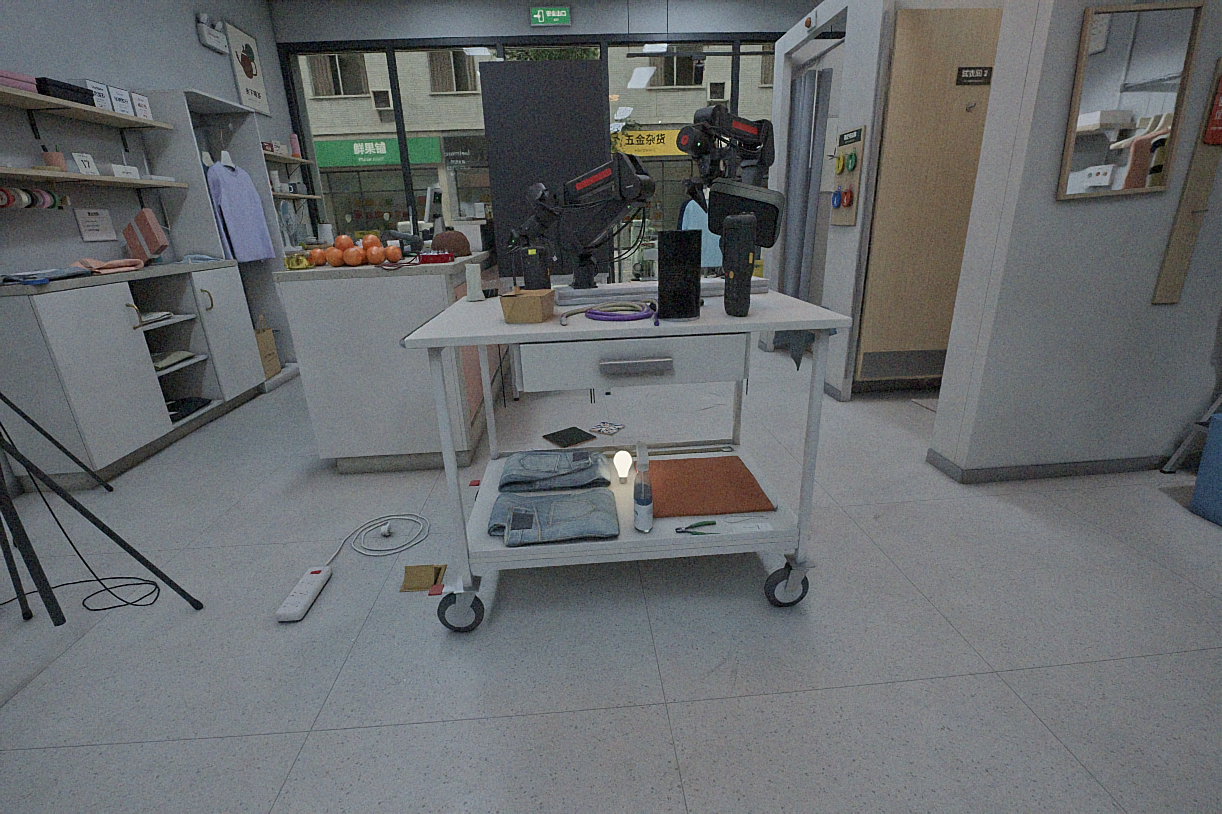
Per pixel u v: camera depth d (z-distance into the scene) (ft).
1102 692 3.944
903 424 9.103
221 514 6.969
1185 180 5.963
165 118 10.263
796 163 12.307
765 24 16.170
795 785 3.403
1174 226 6.111
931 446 7.655
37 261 8.137
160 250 9.452
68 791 3.479
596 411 10.255
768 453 8.193
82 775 3.586
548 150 9.509
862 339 9.790
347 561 5.896
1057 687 4.008
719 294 5.318
